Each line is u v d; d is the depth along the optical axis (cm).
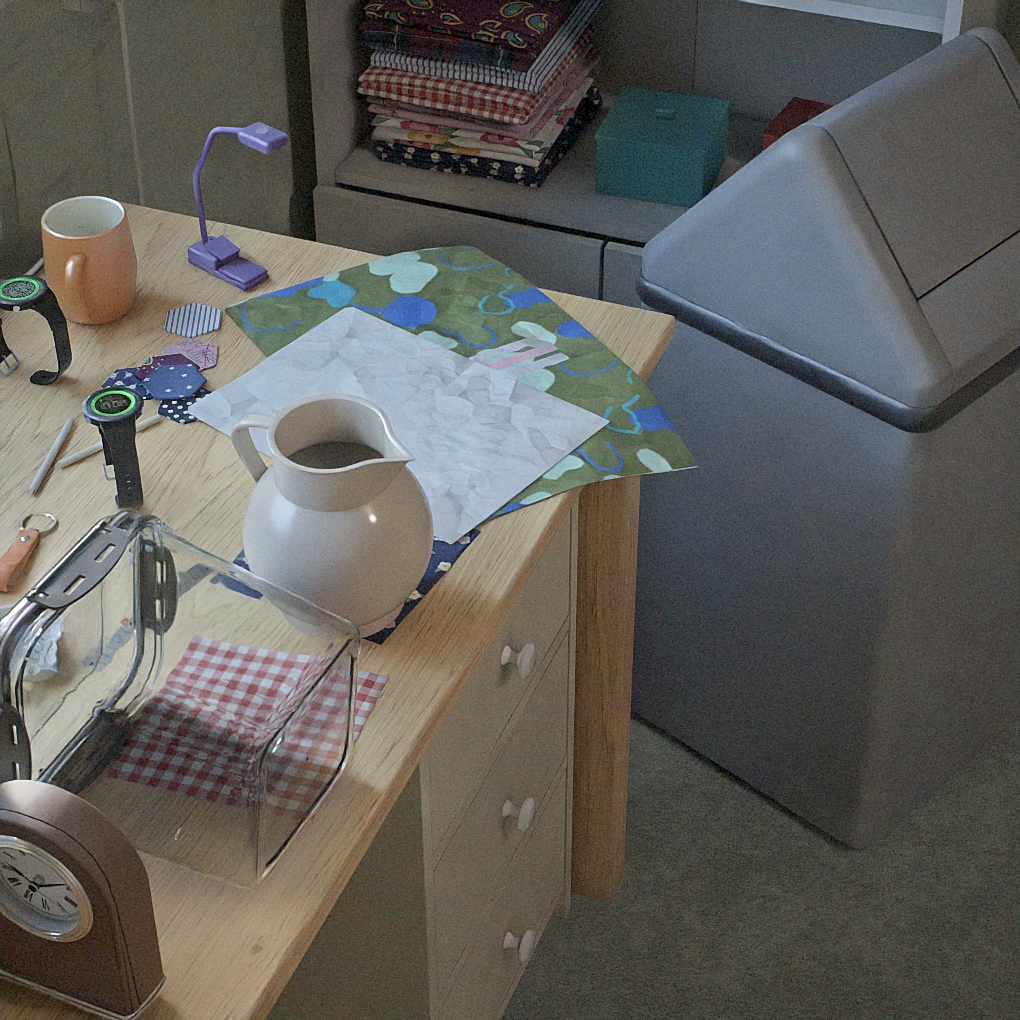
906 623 224.1
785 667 237.7
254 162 274.0
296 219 289.9
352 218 280.1
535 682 204.6
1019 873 243.3
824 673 233.5
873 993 230.0
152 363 191.9
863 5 241.0
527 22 263.7
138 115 243.3
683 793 253.3
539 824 218.3
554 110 278.2
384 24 270.4
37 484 177.9
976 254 211.4
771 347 215.5
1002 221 214.5
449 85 271.6
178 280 203.6
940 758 248.1
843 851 246.0
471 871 198.3
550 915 231.6
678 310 222.4
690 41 288.7
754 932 236.6
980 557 231.0
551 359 192.7
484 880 203.3
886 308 204.1
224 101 262.4
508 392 188.5
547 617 203.4
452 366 191.7
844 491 218.3
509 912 214.8
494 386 189.2
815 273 207.3
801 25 281.4
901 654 226.7
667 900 240.3
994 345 210.5
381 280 203.2
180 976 137.9
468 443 182.6
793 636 234.3
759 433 223.3
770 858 245.2
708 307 220.0
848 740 235.8
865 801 239.5
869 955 234.1
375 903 189.2
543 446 182.2
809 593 229.2
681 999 229.4
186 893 143.4
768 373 218.2
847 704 233.2
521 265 274.5
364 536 155.3
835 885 242.0
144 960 133.1
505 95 269.9
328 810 149.4
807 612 230.9
